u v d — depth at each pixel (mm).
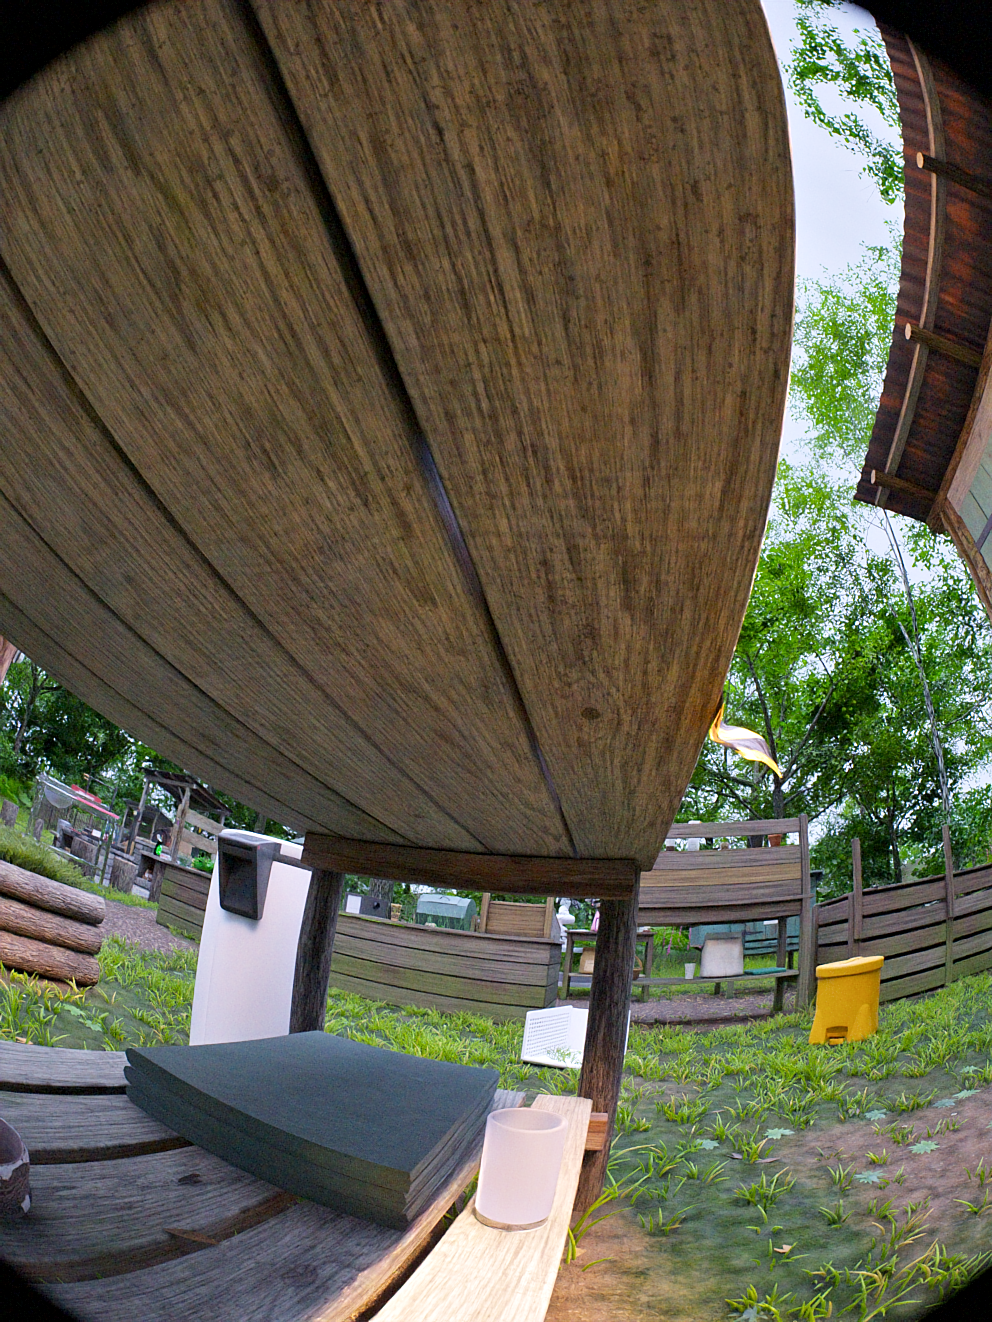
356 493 195
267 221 90
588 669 295
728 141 58
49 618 309
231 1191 192
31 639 350
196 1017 852
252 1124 261
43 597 280
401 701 359
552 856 813
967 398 1011
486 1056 1731
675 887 2950
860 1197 294
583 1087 641
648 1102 1122
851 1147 492
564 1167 357
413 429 174
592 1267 307
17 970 772
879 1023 1445
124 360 126
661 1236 370
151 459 174
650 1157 706
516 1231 218
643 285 108
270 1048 480
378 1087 438
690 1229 375
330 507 203
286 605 270
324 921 885
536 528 204
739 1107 895
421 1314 99
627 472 172
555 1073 1519
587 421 156
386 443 172
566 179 81
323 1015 807
